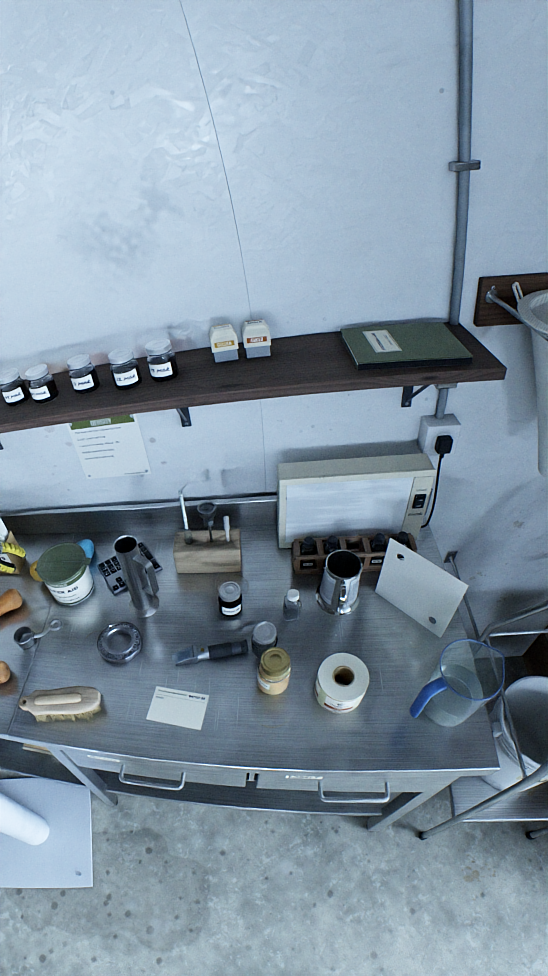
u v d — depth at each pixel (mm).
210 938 1029
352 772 636
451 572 1053
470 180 482
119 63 565
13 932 1236
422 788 642
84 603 1188
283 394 711
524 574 948
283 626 912
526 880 729
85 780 1244
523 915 677
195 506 1178
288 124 551
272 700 804
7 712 1022
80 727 929
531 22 303
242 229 709
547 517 809
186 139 628
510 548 916
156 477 1201
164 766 853
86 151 695
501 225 501
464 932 727
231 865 1180
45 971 1103
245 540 1130
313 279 721
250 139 592
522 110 378
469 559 998
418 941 771
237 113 568
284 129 559
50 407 939
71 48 565
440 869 875
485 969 641
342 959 831
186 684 911
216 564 1071
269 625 858
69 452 1236
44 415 922
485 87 384
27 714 1000
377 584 846
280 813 1241
